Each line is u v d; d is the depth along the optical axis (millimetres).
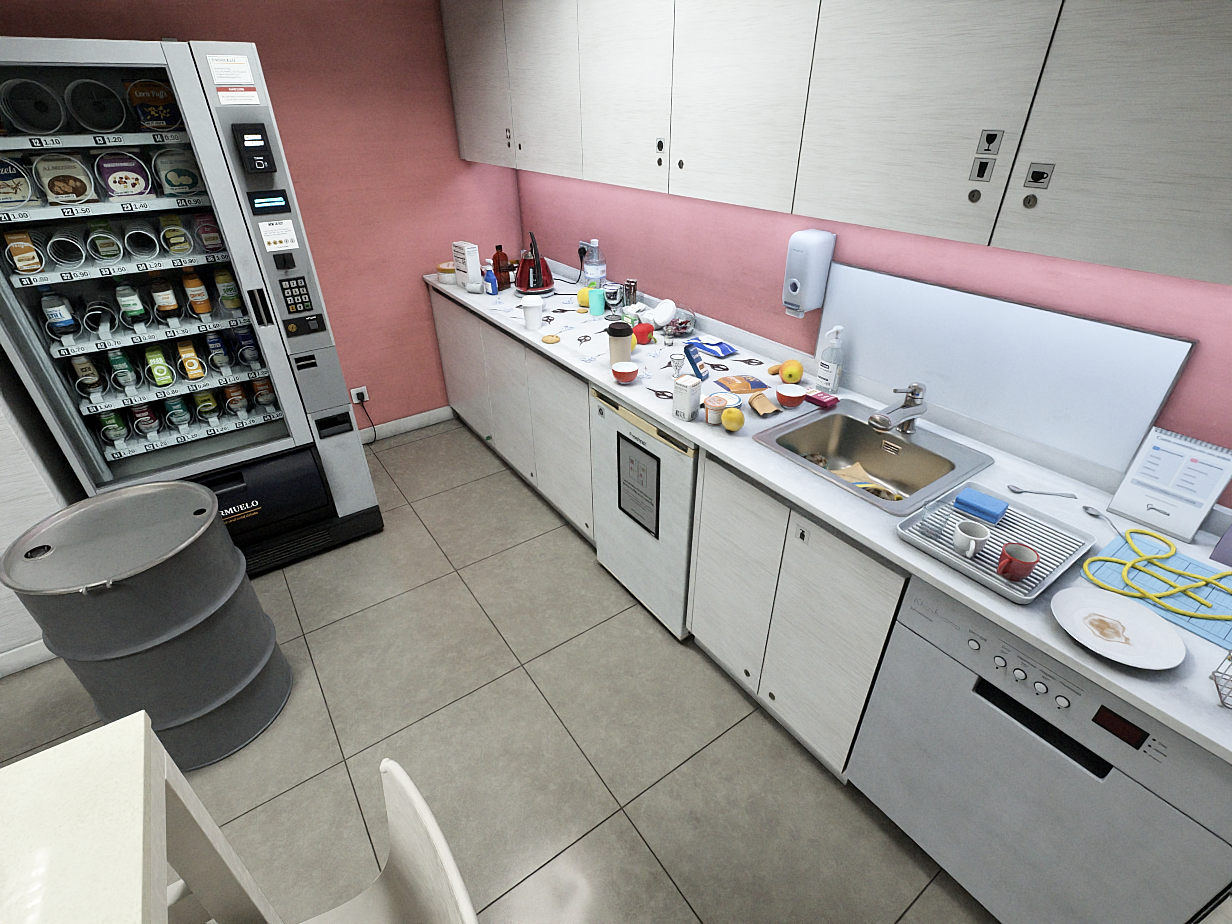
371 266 3058
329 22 2549
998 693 1191
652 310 2448
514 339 2542
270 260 2023
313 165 2732
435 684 2009
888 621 1327
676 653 2111
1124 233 1002
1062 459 1464
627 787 1702
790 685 1693
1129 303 1280
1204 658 996
